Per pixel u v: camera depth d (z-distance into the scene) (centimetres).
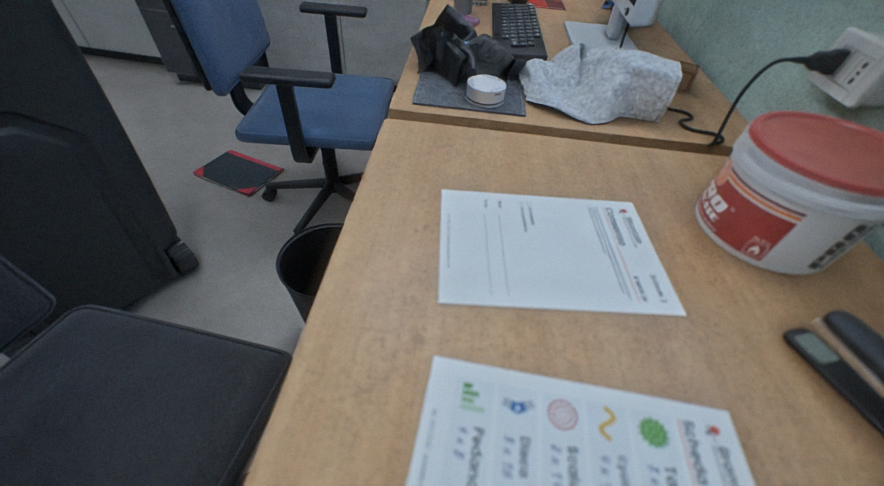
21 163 88.5
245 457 60.1
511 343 43.1
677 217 60.4
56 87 87.5
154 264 123.2
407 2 199.9
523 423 37.2
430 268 49.6
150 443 58.3
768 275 53.3
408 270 49.1
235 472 58.3
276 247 147.7
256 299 131.3
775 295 50.9
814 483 35.9
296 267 116.3
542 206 59.6
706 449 36.9
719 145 76.8
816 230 48.3
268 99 131.0
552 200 60.7
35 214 94.1
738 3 97.4
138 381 63.7
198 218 155.0
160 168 174.3
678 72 74.9
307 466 33.5
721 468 35.9
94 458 57.4
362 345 41.6
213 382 64.7
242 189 166.4
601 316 46.5
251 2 125.2
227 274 137.4
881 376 38.6
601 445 36.4
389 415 36.9
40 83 85.4
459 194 59.9
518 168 66.1
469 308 45.9
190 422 60.2
